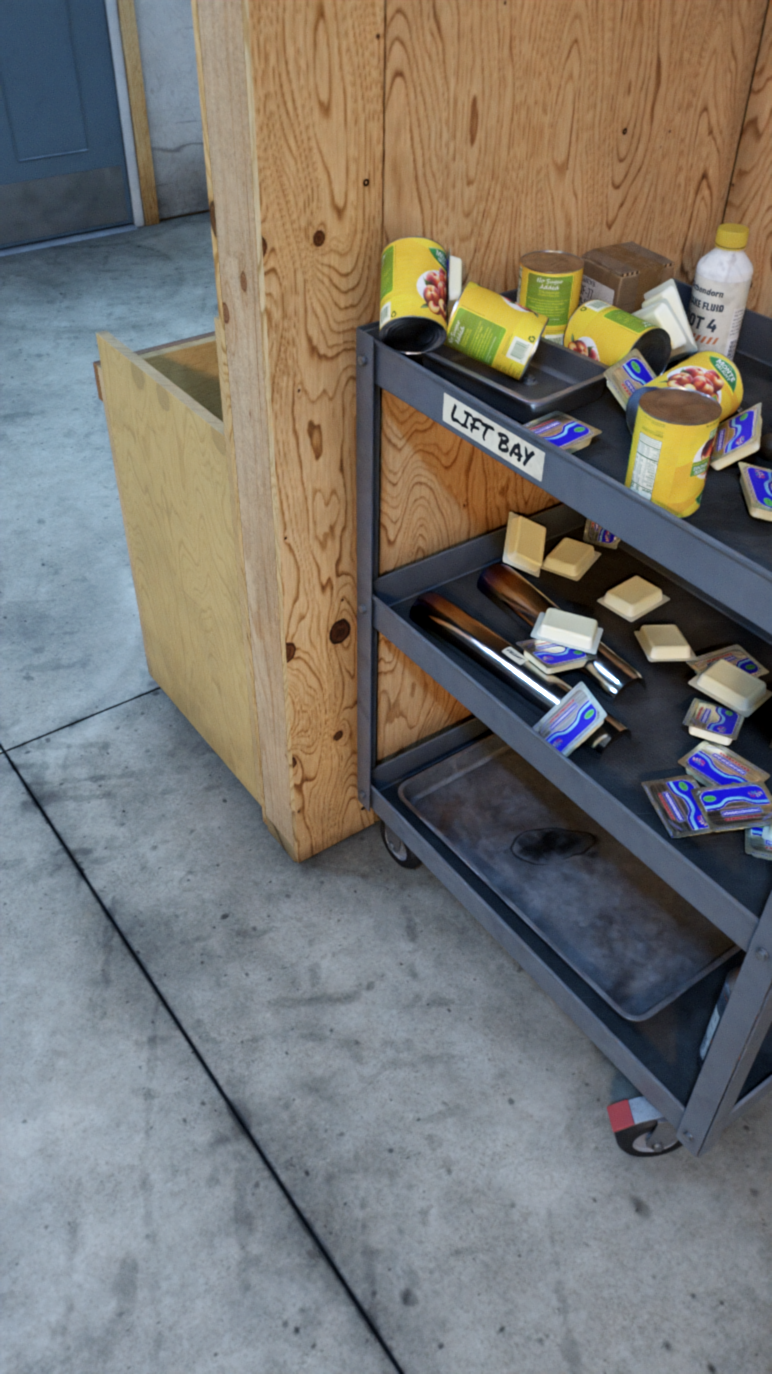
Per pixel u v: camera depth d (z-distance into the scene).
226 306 1.265
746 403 1.170
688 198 1.492
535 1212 1.389
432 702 1.783
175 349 1.763
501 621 1.509
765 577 0.894
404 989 1.637
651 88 1.346
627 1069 1.383
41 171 3.940
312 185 1.143
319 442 1.340
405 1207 1.391
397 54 1.120
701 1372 1.253
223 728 1.874
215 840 1.856
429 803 1.746
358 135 1.143
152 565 1.858
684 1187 1.416
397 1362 1.257
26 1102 1.492
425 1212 1.387
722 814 1.194
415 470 1.466
